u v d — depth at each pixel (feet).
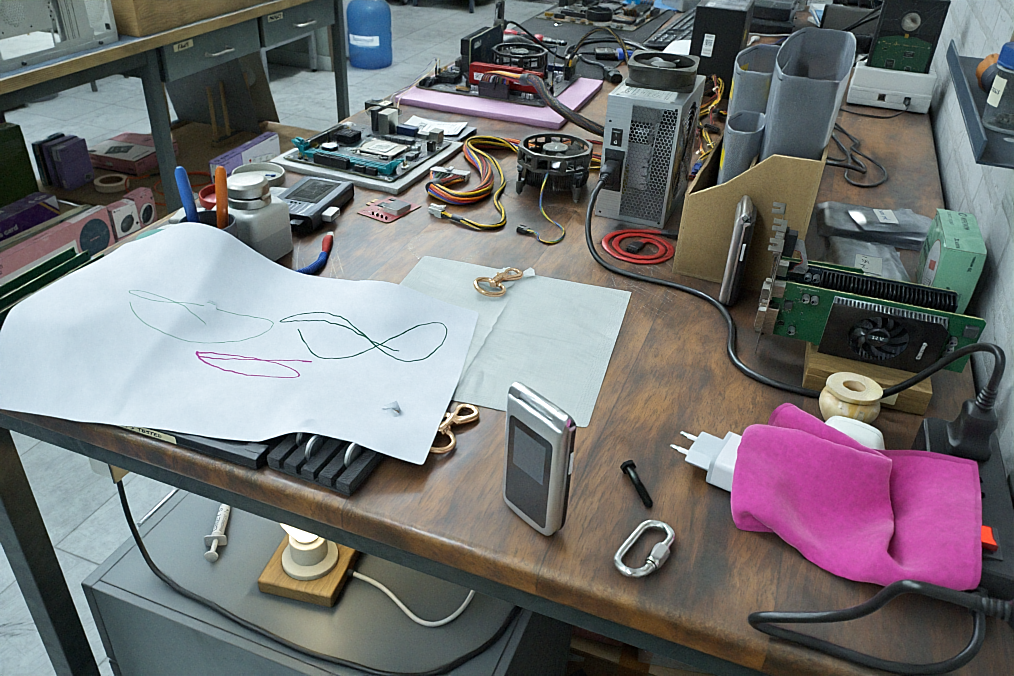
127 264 2.503
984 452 1.935
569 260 2.982
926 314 2.215
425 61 17.053
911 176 3.845
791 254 2.374
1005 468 2.120
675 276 2.911
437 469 2.012
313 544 3.007
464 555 1.816
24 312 2.263
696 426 2.195
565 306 2.695
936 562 1.679
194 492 2.174
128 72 8.162
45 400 2.145
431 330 2.492
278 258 2.899
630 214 3.268
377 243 3.036
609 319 2.637
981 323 2.187
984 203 3.059
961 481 1.864
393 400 2.201
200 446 2.014
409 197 3.405
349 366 2.342
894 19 4.547
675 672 4.256
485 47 4.796
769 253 2.756
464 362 2.397
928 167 3.957
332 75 15.903
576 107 4.447
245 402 2.134
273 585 3.007
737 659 1.661
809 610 1.696
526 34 5.716
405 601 3.041
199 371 2.251
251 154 9.775
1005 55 2.140
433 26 19.810
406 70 16.414
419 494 1.937
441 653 2.860
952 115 4.220
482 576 1.833
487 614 3.006
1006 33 3.413
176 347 2.297
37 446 6.593
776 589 1.739
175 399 2.128
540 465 1.739
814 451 1.895
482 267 2.901
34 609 2.926
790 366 2.456
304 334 2.433
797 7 6.509
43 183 9.564
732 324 2.607
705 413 2.245
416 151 3.685
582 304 2.711
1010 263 2.531
